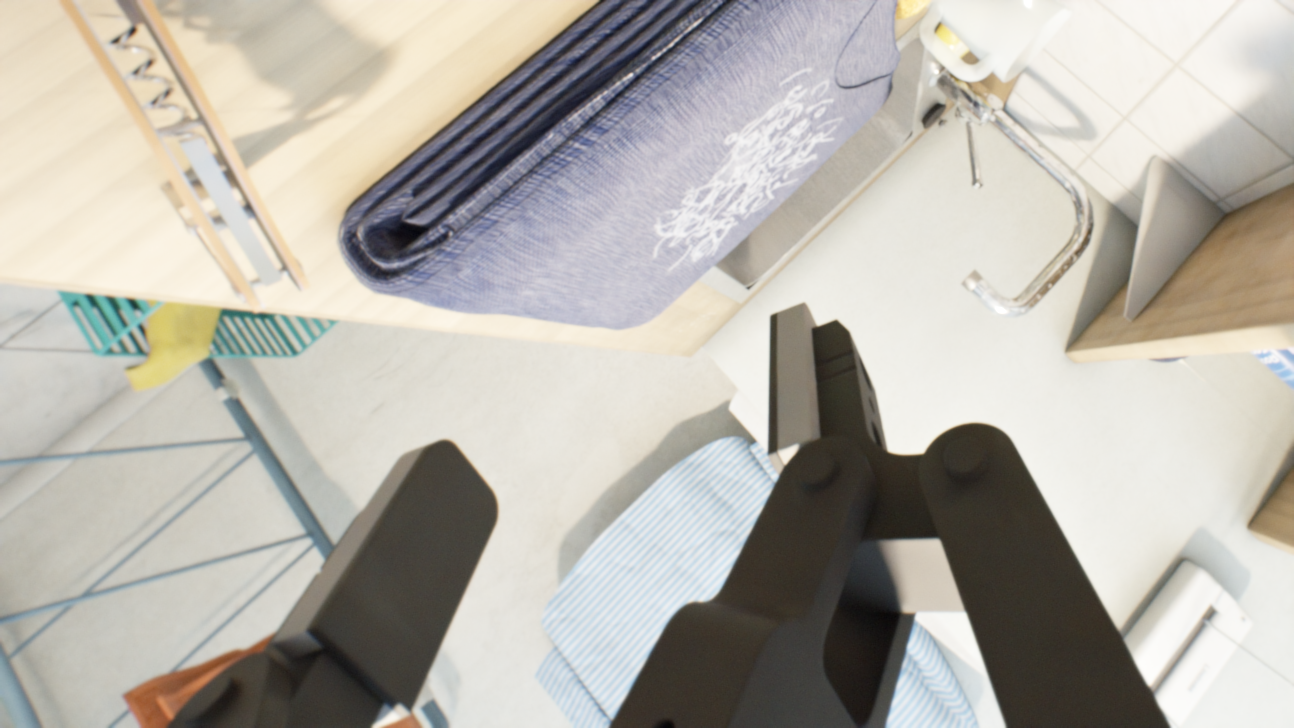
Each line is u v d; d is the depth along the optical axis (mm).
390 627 101
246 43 206
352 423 1384
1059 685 55
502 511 1333
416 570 108
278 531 1322
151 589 1292
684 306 757
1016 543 67
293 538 1175
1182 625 815
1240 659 849
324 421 1385
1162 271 797
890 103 959
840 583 73
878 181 1043
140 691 847
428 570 111
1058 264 761
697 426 1381
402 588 105
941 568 78
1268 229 632
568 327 552
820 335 118
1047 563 64
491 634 1269
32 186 190
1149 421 935
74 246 211
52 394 1282
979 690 1241
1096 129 910
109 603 1285
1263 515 884
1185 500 905
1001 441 78
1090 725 52
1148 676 799
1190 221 815
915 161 1053
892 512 81
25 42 167
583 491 1344
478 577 1298
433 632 107
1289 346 460
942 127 964
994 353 963
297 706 86
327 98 240
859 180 975
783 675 63
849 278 997
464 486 125
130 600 1286
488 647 1262
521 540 1317
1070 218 1024
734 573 74
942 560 77
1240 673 844
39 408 1282
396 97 262
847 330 116
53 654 1259
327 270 301
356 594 97
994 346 966
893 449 924
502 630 1271
